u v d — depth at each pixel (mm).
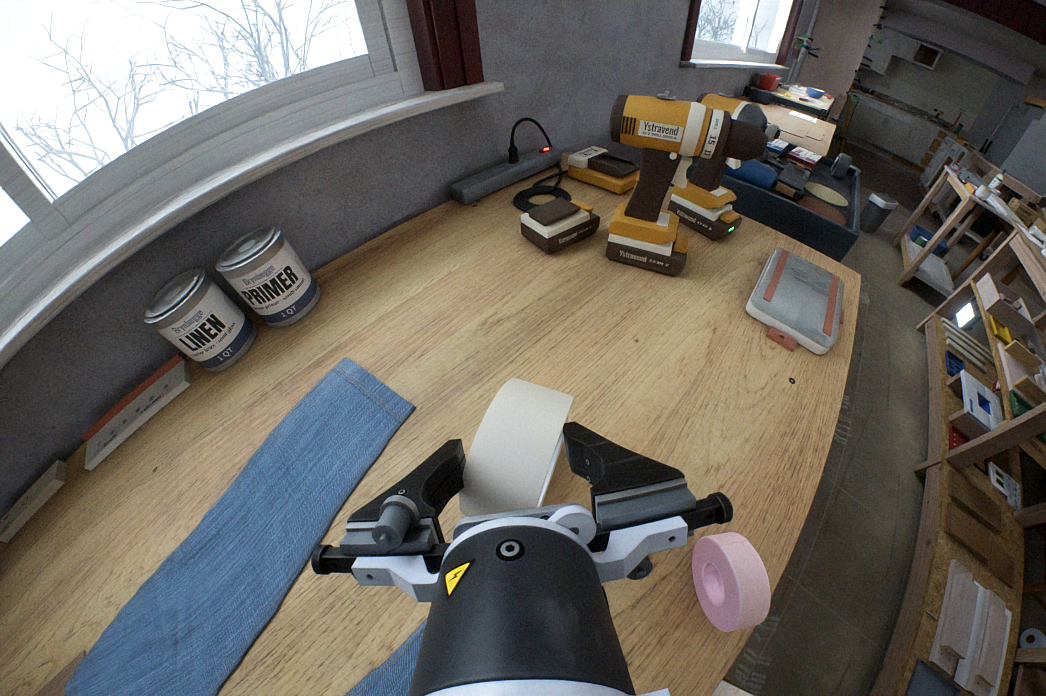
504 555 75
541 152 670
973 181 1059
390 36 413
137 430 314
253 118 360
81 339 274
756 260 442
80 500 240
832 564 738
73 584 171
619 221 401
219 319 344
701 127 273
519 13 480
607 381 326
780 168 627
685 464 264
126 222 294
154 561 210
